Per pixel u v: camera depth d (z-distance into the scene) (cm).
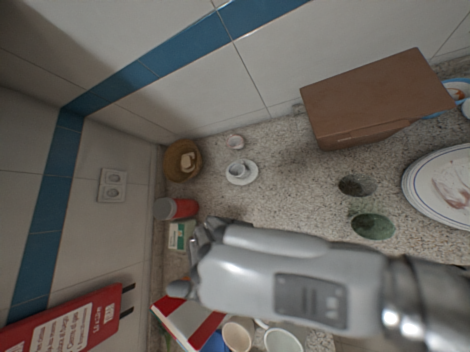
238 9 26.7
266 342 39.0
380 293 8.5
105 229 53.4
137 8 25.8
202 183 68.4
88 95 44.4
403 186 39.4
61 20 26.9
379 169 43.9
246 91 45.9
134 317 56.0
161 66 36.5
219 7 26.3
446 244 36.0
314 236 11.4
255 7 26.5
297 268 10.0
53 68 35.7
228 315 52.5
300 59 36.5
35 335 34.5
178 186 73.9
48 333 36.0
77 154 50.8
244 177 60.0
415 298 7.4
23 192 39.8
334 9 27.3
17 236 37.7
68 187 47.3
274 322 40.7
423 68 29.1
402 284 8.0
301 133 55.0
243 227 12.2
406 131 43.2
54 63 34.5
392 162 43.0
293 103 52.5
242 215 57.8
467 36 33.2
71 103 47.2
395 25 30.3
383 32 31.5
